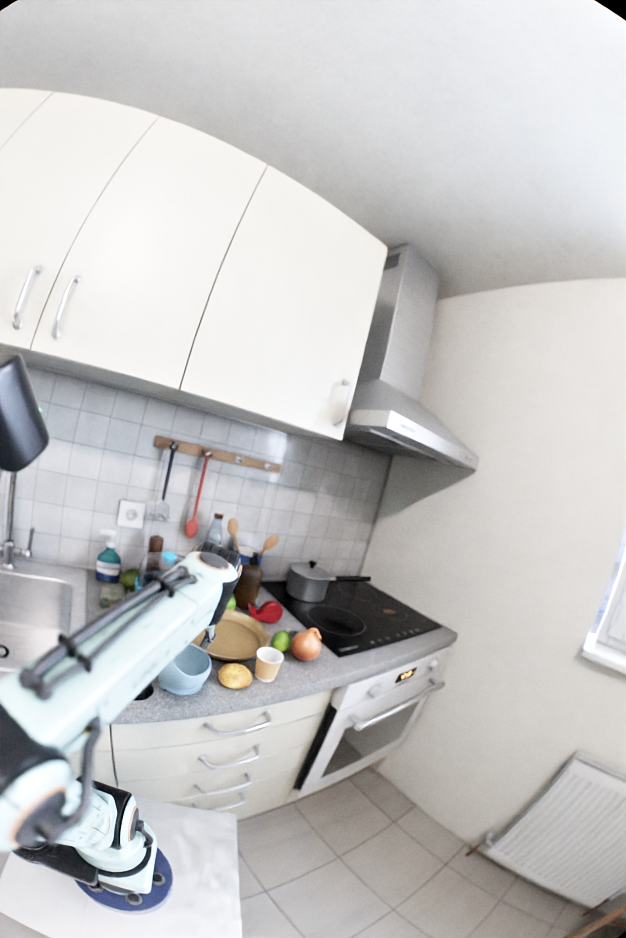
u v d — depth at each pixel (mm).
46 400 743
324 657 813
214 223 625
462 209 819
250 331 743
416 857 656
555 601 854
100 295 533
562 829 411
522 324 1095
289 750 758
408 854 677
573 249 738
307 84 455
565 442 924
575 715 656
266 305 751
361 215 1024
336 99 500
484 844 636
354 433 1100
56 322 469
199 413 1024
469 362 1303
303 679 693
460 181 696
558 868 301
